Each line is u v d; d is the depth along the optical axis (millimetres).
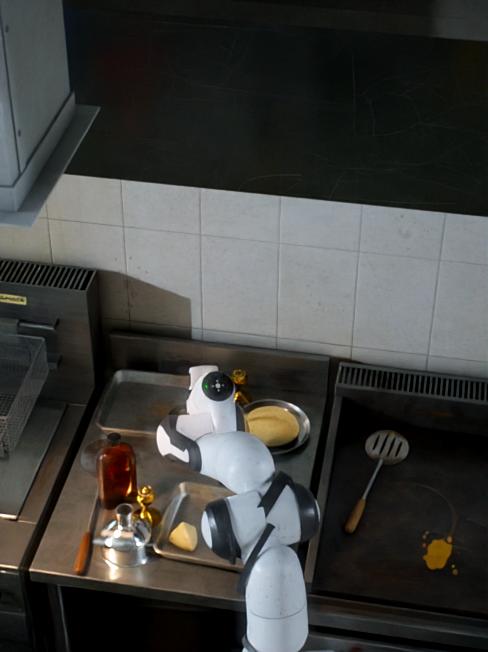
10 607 2911
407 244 3020
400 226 2993
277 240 3079
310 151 1844
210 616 3467
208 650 3376
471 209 1856
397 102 1771
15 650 3011
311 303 3180
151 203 3077
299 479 3052
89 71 1826
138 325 3324
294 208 3014
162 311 3280
